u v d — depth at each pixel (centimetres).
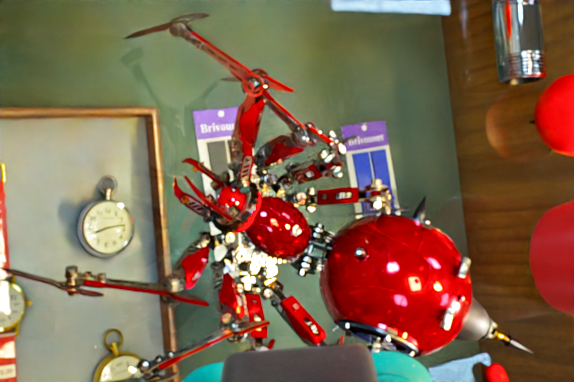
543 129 56.5
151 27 41.5
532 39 54.3
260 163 42.8
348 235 42.1
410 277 40.3
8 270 38.1
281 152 40.6
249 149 39.2
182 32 40.1
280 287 43.0
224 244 41.3
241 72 39.9
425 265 40.7
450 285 41.2
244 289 41.7
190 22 40.7
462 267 41.2
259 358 16.6
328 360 16.3
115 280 37.1
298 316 41.6
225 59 39.9
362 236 41.6
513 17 54.5
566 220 54.5
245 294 40.9
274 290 42.8
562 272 53.8
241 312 38.3
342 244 42.0
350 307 41.1
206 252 39.5
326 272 42.2
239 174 40.1
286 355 16.7
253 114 40.3
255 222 40.8
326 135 44.2
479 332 44.3
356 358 16.3
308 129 38.8
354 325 41.9
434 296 40.6
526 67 54.2
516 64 54.4
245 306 40.4
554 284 54.9
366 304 40.6
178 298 36.2
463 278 41.2
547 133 56.3
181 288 36.3
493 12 56.0
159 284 36.5
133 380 38.7
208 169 41.3
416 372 23.7
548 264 55.0
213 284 40.5
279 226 40.9
